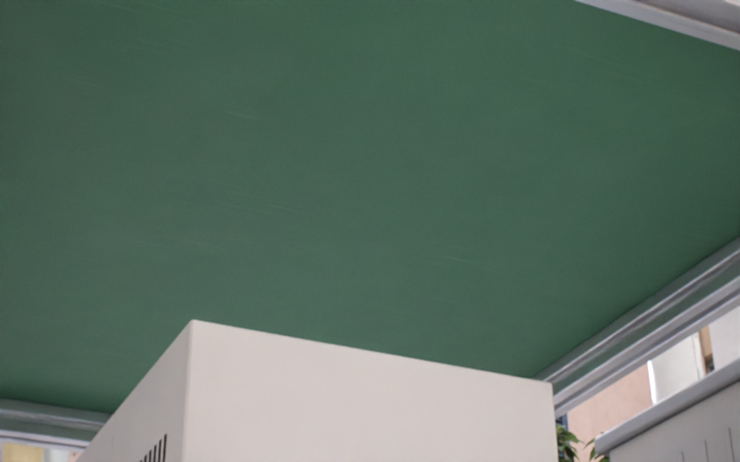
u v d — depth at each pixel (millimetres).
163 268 1365
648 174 1217
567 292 1427
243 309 1452
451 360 1581
